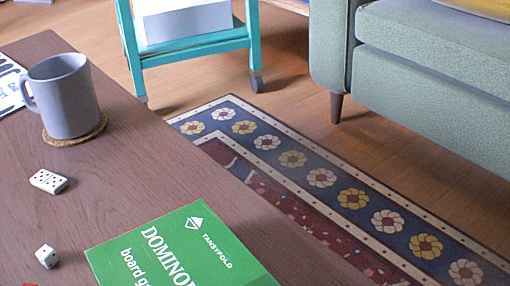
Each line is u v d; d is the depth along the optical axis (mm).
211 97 1523
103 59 1866
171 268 338
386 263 898
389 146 1241
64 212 453
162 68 1742
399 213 1015
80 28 2247
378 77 1066
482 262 872
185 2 1393
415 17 916
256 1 1336
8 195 480
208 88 1579
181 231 371
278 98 1493
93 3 2631
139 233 370
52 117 535
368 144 1255
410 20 916
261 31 2009
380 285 854
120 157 530
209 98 1519
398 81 1021
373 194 1075
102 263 344
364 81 1109
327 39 1123
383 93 1075
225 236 364
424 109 992
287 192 1100
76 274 384
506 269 848
